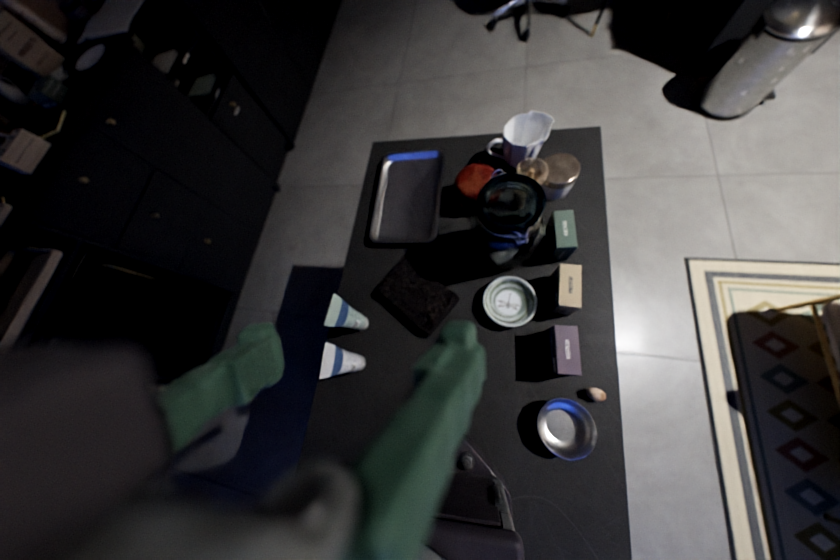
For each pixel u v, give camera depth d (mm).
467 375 93
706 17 1328
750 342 1026
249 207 1593
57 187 875
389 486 51
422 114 1777
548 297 481
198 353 1364
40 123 942
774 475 902
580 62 1622
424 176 620
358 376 513
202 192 1323
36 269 917
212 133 1349
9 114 918
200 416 98
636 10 1651
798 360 979
